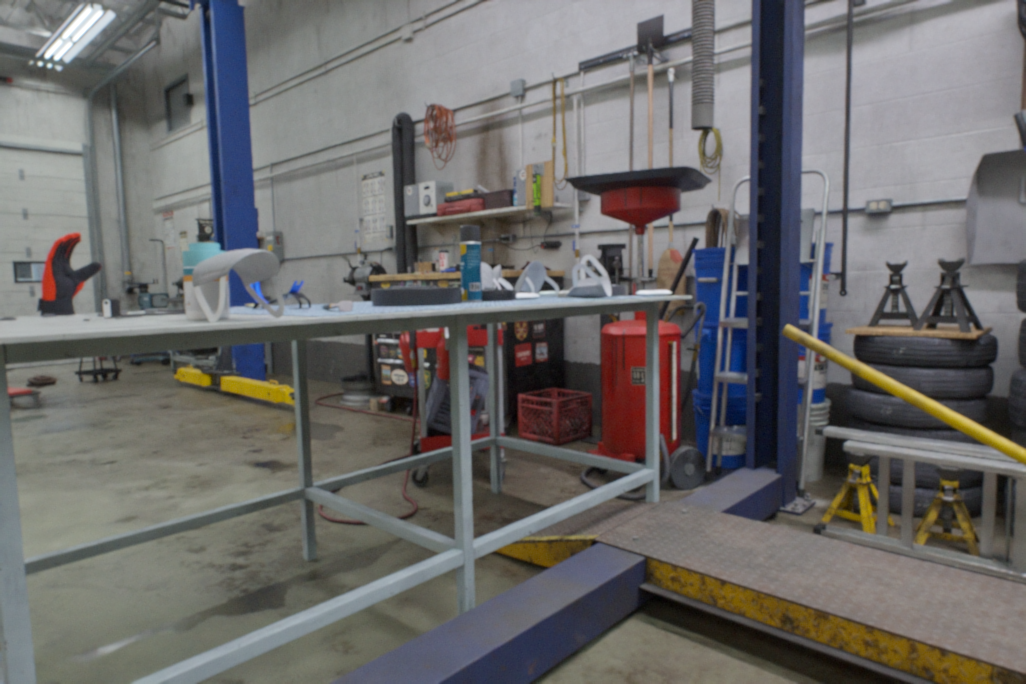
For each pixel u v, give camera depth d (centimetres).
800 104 261.6
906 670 144.6
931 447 217.8
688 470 300.0
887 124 307.3
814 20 325.4
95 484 331.5
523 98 460.4
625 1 398.0
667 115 385.0
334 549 242.3
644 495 284.1
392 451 384.3
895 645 145.7
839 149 322.5
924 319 259.4
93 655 175.1
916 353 255.1
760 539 199.2
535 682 158.8
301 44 655.5
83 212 906.9
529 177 427.5
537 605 162.9
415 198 516.6
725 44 357.5
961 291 256.3
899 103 303.2
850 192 320.7
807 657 166.7
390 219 578.3
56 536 261.6
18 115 854.0
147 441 424.3
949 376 251.4
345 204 625.1
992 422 288.9
